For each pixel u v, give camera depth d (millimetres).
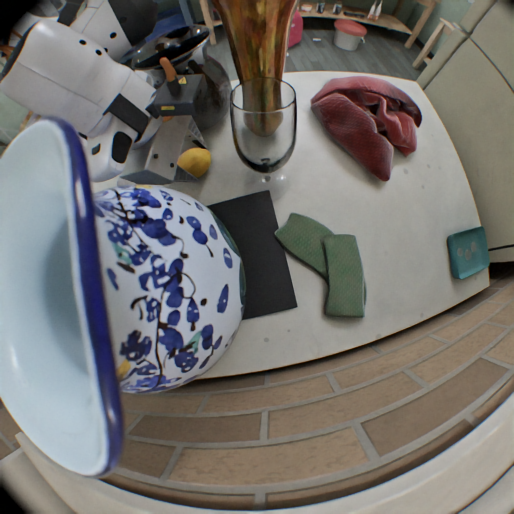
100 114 115
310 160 348
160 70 171
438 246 345
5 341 52
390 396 201
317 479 113
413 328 368
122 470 110
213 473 131
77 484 53
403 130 300
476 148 346
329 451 146
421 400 168
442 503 56
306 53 1276
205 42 162
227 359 334
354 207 345
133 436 178
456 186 351
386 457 114
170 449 164
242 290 192
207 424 220
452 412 125
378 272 341
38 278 97
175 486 107
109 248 75
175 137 216
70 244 147
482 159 340
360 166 349
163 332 107
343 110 289
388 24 1064
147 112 154
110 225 83
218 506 89
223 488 111
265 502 94
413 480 65
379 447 129
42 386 61
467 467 58
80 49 53
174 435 193
